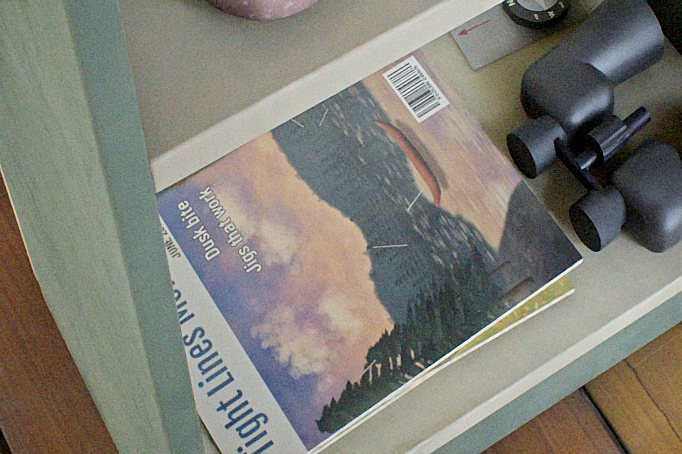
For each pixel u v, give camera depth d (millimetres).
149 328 681
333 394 973
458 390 991
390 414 983
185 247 1029
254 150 1069
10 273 1145
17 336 1118
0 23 692
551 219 1038
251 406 969
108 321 782
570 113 1050
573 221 1038
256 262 1023
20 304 1131
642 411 1083
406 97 1091
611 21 1079
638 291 1027
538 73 1065
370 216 1041
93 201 645
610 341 1061
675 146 1086
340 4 646
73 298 909
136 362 741
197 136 613
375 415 982
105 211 623
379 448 971
